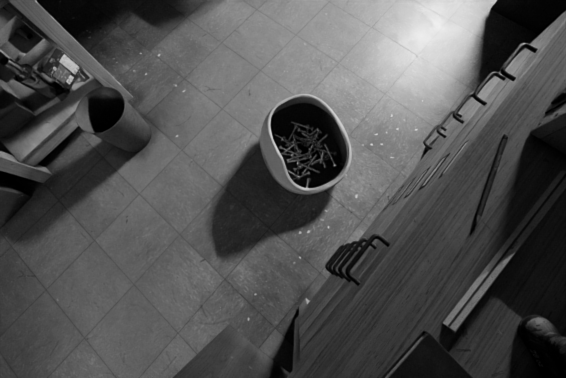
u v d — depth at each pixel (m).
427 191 0.562
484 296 0.413
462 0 1.589
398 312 0.415
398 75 1.487
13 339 1.256
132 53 1.638
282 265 1.269
